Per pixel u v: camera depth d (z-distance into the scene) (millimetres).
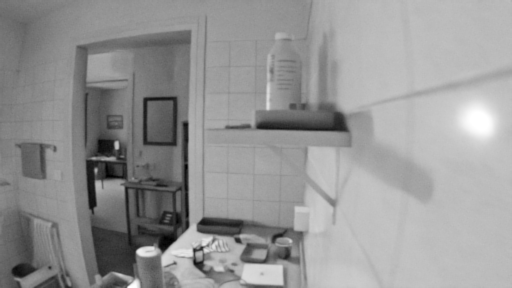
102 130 7676
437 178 132
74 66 1771
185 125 3145
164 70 3365
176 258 1173
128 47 3327
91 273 1922
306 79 1519
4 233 1672
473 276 75
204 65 1618
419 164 158
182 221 3133
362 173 305
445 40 115
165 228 3485
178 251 1232
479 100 88
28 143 1904
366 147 292
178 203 3433
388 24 207
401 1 170
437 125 134
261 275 1030
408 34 168
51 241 1777
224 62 1605
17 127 1928
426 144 149
